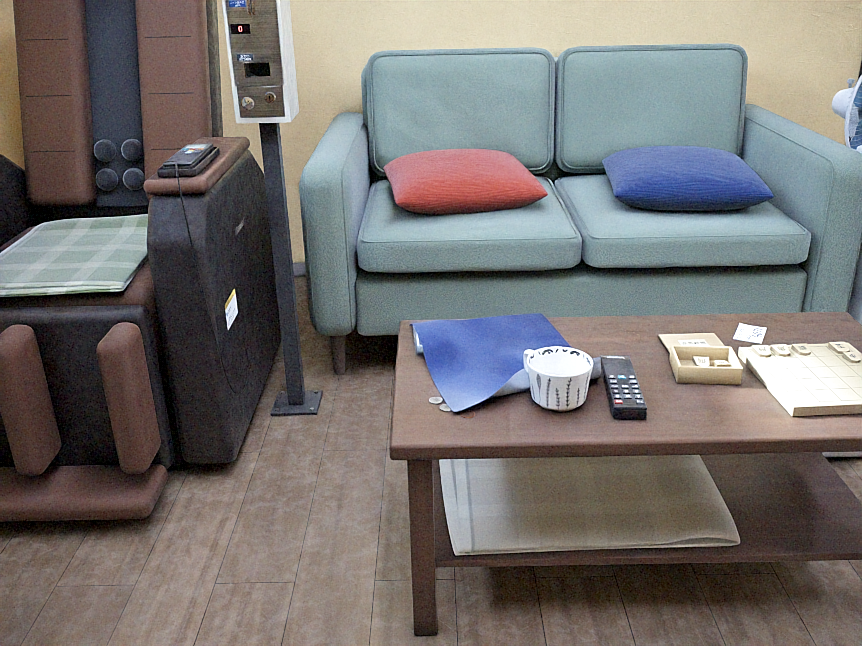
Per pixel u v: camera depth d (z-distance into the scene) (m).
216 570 1.576
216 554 1.619
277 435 2.018
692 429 1.254
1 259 1.843
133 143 2.136
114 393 1.570
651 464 1.583
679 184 2.141
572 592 1.503
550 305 2.172
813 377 1.360
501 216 2.166
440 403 1.342
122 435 1.609
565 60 2.499
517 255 2.083
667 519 1.430
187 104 2.107
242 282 1.936
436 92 2.478
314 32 2.685
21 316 1.643
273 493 1.800
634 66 2.467
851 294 2.278
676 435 1.239
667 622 1.431
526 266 2.096
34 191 2.132
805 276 2.146
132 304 1.703
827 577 1.526
